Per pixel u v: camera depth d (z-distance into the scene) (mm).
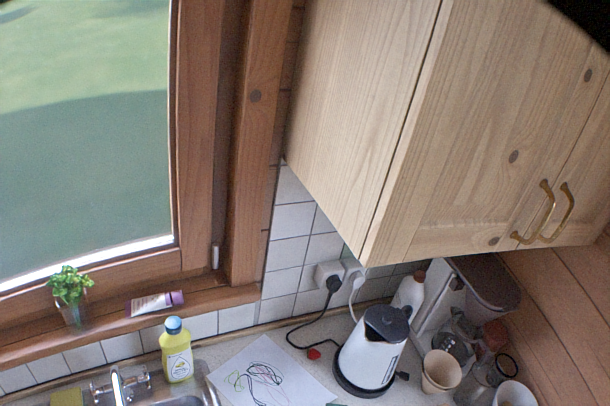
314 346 1231
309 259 1052
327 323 1278
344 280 1116
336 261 1086
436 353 1143
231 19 499
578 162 518
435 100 372
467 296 1020
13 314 855
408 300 1111
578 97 382
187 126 655
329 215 658
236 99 639
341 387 1174
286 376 1171
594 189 602
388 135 450
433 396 1196
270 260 1006
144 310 955
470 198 544
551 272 977
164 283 1017
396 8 322
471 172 495
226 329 1180
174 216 847
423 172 473
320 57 504
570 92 378
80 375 1078
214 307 1016
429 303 1141
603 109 405
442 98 371
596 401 931
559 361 1037
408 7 306
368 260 600
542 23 268
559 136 455
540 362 1112
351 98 484
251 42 507
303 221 929
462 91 365
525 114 410
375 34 378
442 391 1107
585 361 941
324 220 947
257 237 914
